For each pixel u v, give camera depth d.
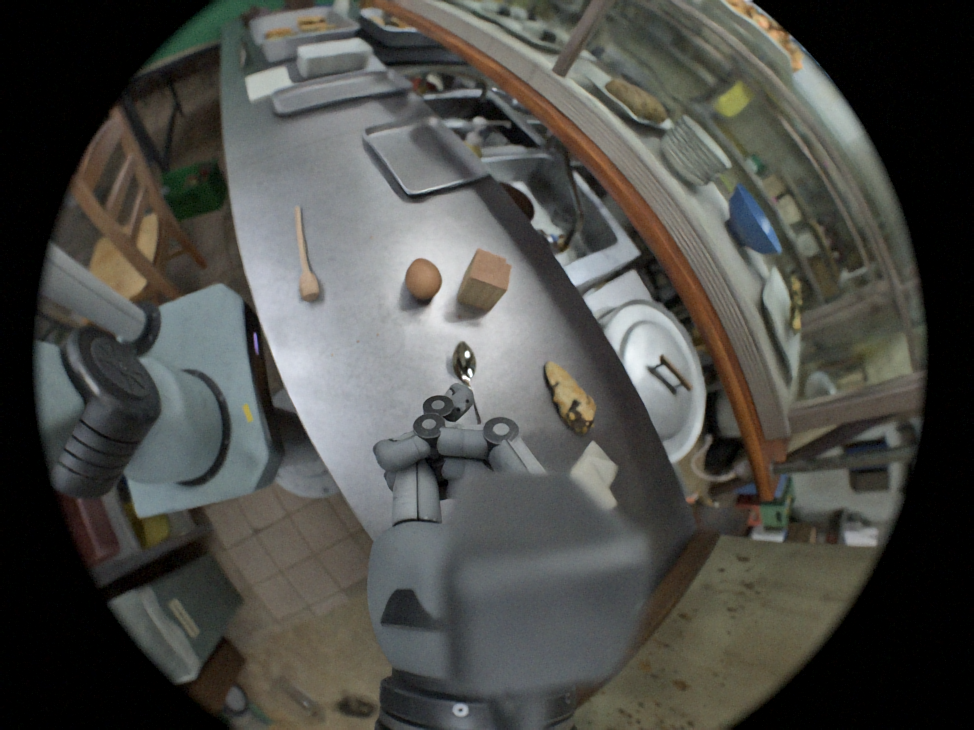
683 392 0.734
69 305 0.115
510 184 0.793
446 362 0.350
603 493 0.330
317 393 0.294
